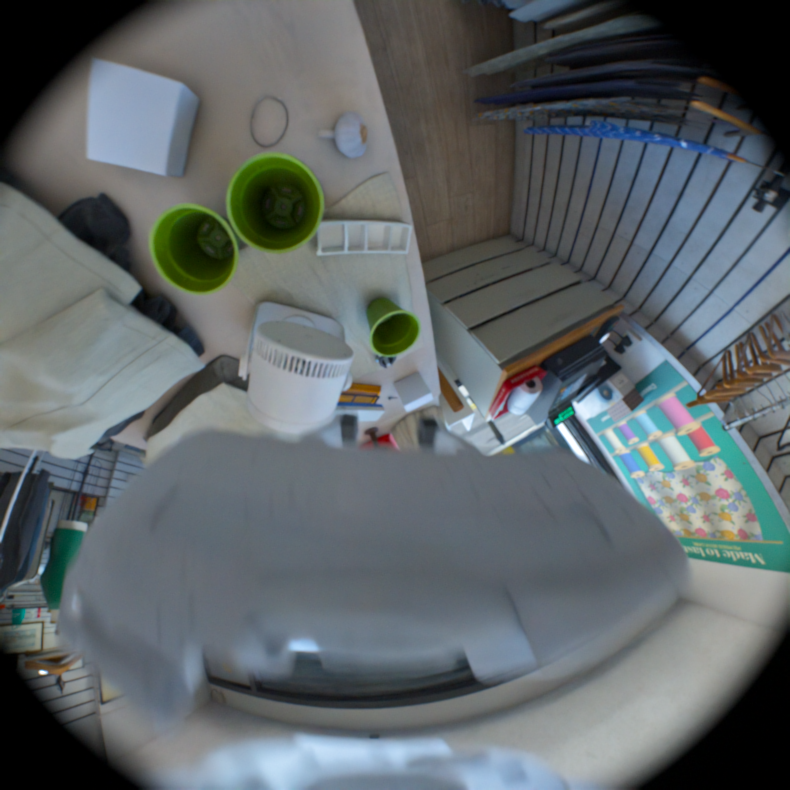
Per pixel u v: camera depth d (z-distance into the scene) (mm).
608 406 763
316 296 380
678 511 481
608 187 414
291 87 102
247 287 305
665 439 551
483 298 824
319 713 600
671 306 425
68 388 102
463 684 617
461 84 378
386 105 439
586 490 55
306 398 286
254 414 292
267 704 638
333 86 114
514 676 555
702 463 368
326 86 112
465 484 61
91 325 115
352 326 475
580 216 618
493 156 683
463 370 1046
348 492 56
